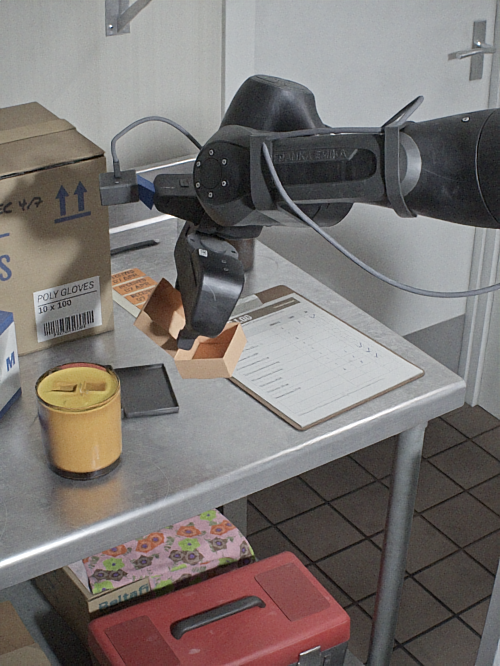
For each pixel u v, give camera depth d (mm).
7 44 1649
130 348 1535
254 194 1010
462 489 2650
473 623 2241
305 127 1109
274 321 1597
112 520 1219
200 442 1346
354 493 2632
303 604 1774
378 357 1514
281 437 1358
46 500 1242
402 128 941
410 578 2369
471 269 2786
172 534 1945
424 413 1448
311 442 1352
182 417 1392
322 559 2431
